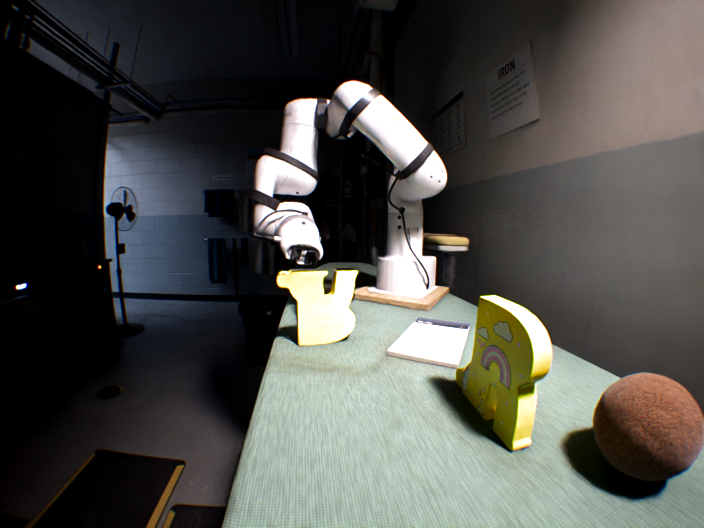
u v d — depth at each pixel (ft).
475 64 2.526
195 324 8.481
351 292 1.158
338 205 5.152
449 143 3.269
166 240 10.744
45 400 3.268
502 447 0.520
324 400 0.738
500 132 2.260
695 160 0.774
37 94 4.031
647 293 1.041
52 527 1.457
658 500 0.282
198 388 4.904
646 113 0.972
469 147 2.835
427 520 0.356
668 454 0.274
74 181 5.800
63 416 3.075
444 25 3.080
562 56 1.440
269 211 1.578
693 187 0.798
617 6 0.959
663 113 0.884
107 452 2.701
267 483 0.426
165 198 10.542
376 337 1.237
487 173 2.539
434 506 0.385
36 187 4.486
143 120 9.454
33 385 3.524
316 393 0.772
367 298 1.866
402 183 1.738
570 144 1.521
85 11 4.719
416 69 4.229
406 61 4.703
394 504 0.395
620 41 1.010
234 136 10.868
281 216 1.611
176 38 7.062
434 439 0.573
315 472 0.469
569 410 0.611
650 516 0.261
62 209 5.433
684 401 0.301
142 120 9.444
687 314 0.827
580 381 0.746
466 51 2.659
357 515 0.371
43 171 4.639
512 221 2.202
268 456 0.500
